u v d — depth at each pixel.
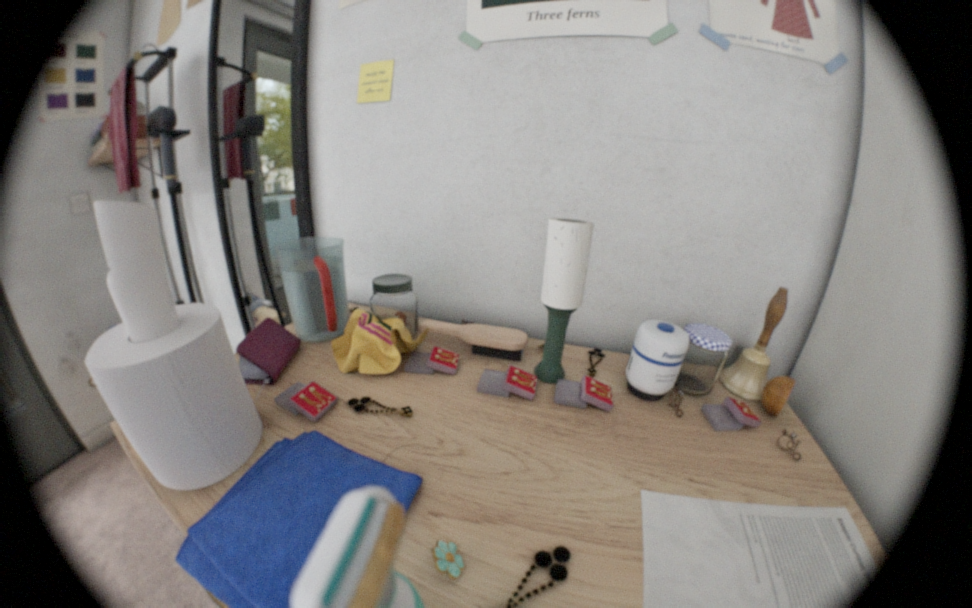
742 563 0.139
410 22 0.392
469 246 0.498
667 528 0.182
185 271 0.631
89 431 0.791
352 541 0.057
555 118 0.385
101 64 0.623
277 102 0.512
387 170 0.500
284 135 0.533
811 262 0.312
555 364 0.375
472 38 0.375
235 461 0.214
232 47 0.503
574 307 0.334
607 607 0.134
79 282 0.773
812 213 0.293
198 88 0.606
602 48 0.327
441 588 0.151
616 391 0.359
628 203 0.392
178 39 0.578
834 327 0.277
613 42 0.319
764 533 0.155
